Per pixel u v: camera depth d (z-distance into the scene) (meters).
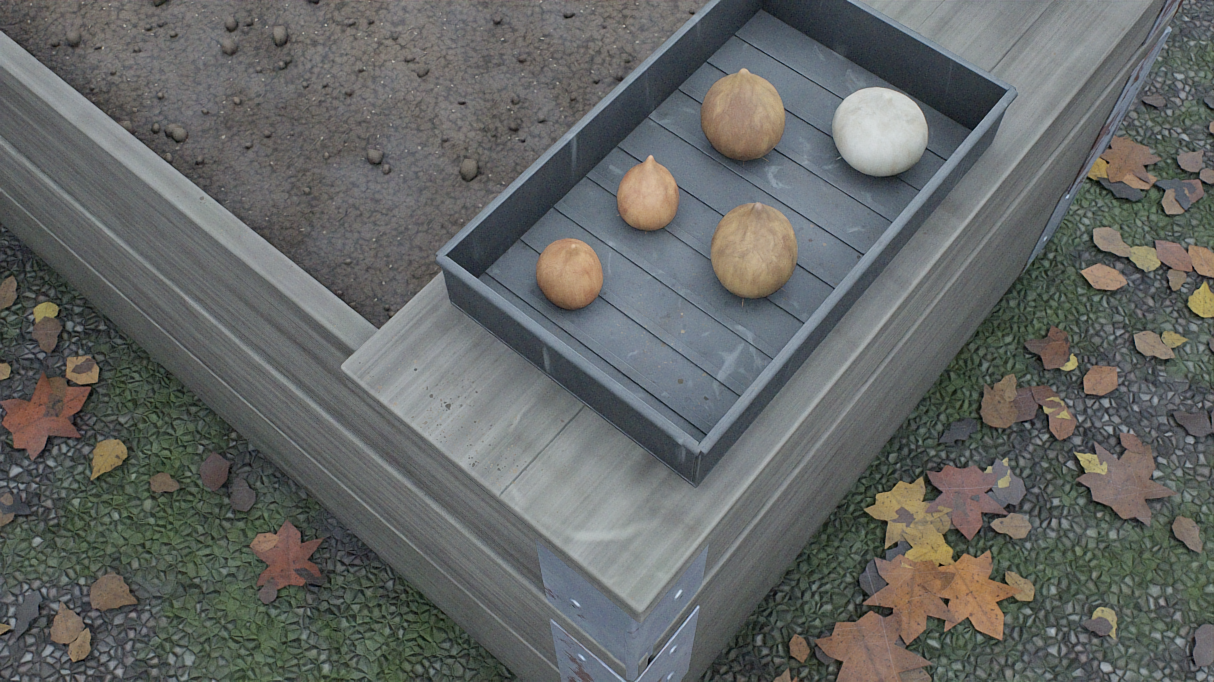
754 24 0.790
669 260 0.699
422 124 0.849
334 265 0.793
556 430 0.649
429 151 0.839
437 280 0.697
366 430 0.850
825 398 0.667
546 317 0.680
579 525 0.622
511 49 0.884
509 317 0.630
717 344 0.670
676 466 0.626
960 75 0.716
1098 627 1.201
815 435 0.863
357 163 0.836
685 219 0.713
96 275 1.206
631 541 0.617
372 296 0.781
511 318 0.629
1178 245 1.427
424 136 0.845
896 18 0.795
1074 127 1.029
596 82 0.865
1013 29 0.789
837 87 0.760
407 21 0.888
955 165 0.674
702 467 0.613
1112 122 1.198
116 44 0.884
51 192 1.035
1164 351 1.355
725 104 0.696
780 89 0.762
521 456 0.641
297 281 0.729
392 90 0.863
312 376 0.845
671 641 0.846
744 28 0.788
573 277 0.654
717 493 0.629
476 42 0.887
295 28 0.892
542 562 0.755
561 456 0.641
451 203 0.818
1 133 1.021
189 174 0.829
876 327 0.678
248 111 0.860
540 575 0.797
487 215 0.659
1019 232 1.118
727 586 0.926
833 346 0.672
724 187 0.724
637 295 0.687
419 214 0.813
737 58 0.775
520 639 1.013
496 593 0.935
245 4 0.911
